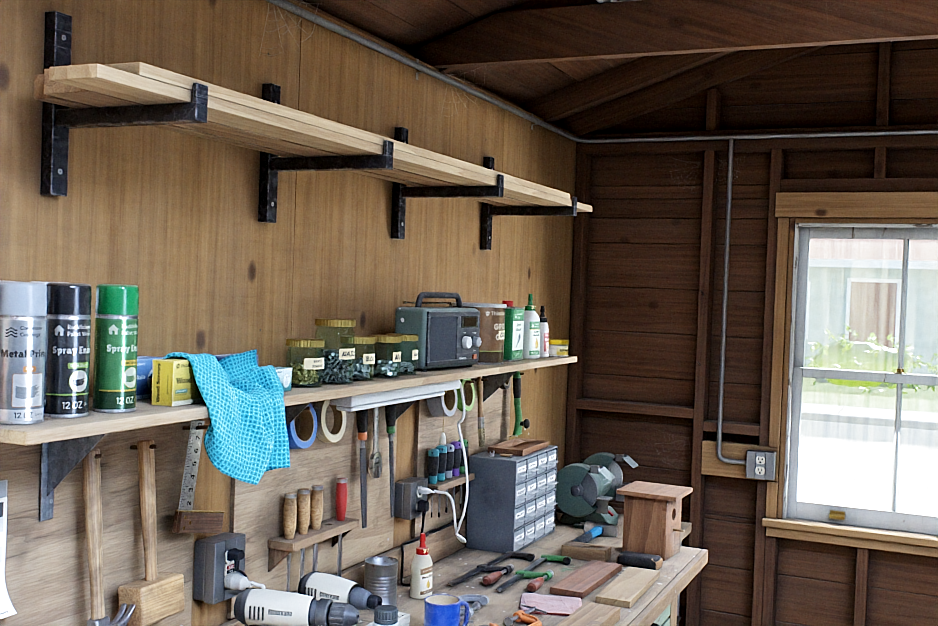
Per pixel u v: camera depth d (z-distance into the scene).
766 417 3.884
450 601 2.415
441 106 3.052
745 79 3.997
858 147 3.752
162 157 1.974
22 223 1.680
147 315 1.954
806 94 3.905
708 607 4.064
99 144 1.825
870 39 2.517
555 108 3.812
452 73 3.280
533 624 2.470
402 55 2.773
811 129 3.813
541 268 3.874
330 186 2.518
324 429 2.428
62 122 1.695
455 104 3.138
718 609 4.048
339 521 2.524
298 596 1.857
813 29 2.564
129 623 1.843
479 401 3.271
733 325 4.020
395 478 2.887
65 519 1.775
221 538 2.126
